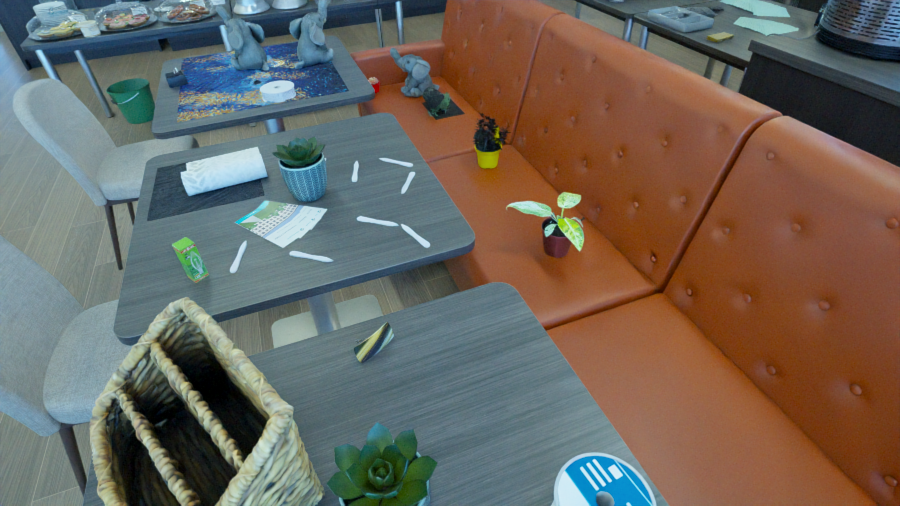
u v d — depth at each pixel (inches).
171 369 31.07
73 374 54.38
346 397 38.18
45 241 103.92
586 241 69.82
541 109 83.26
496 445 34.74
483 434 35.41
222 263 50.98
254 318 84.84
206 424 28.19
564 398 37.41
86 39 114.81
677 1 120.11
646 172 63.15
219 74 93.14
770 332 49.72
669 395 50.51
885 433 41.30
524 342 41.65
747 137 51.66
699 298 57.36
